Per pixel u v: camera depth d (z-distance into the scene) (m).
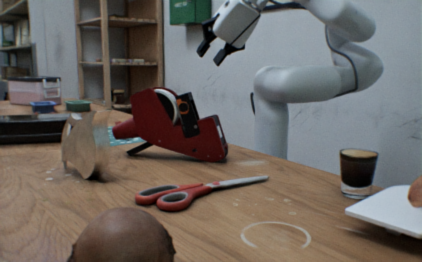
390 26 1.475
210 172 0.659
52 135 0.872
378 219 0.402
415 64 1.413
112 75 3.417
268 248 0.394
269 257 0.376
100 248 0.264
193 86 2.653
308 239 0.415
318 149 1.820
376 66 1.137
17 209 0.490
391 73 1.490
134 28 3.275
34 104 1.324
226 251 0.387
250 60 2.148
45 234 0.421
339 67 1.162
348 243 0.407
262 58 2.068
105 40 2.668
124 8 3.329
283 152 1.108
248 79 2.178
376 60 1.138
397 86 1.476
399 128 1.487
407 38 1.427
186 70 2.706
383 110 1.533
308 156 1.875
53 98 1.574
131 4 3.275
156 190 0.544
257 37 2.083
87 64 3.282
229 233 0.428
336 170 1.748
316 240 0.413
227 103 2.359
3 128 0.840
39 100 1.524
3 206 0.499
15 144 0.858
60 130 0.875
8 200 0.520
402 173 1.495
